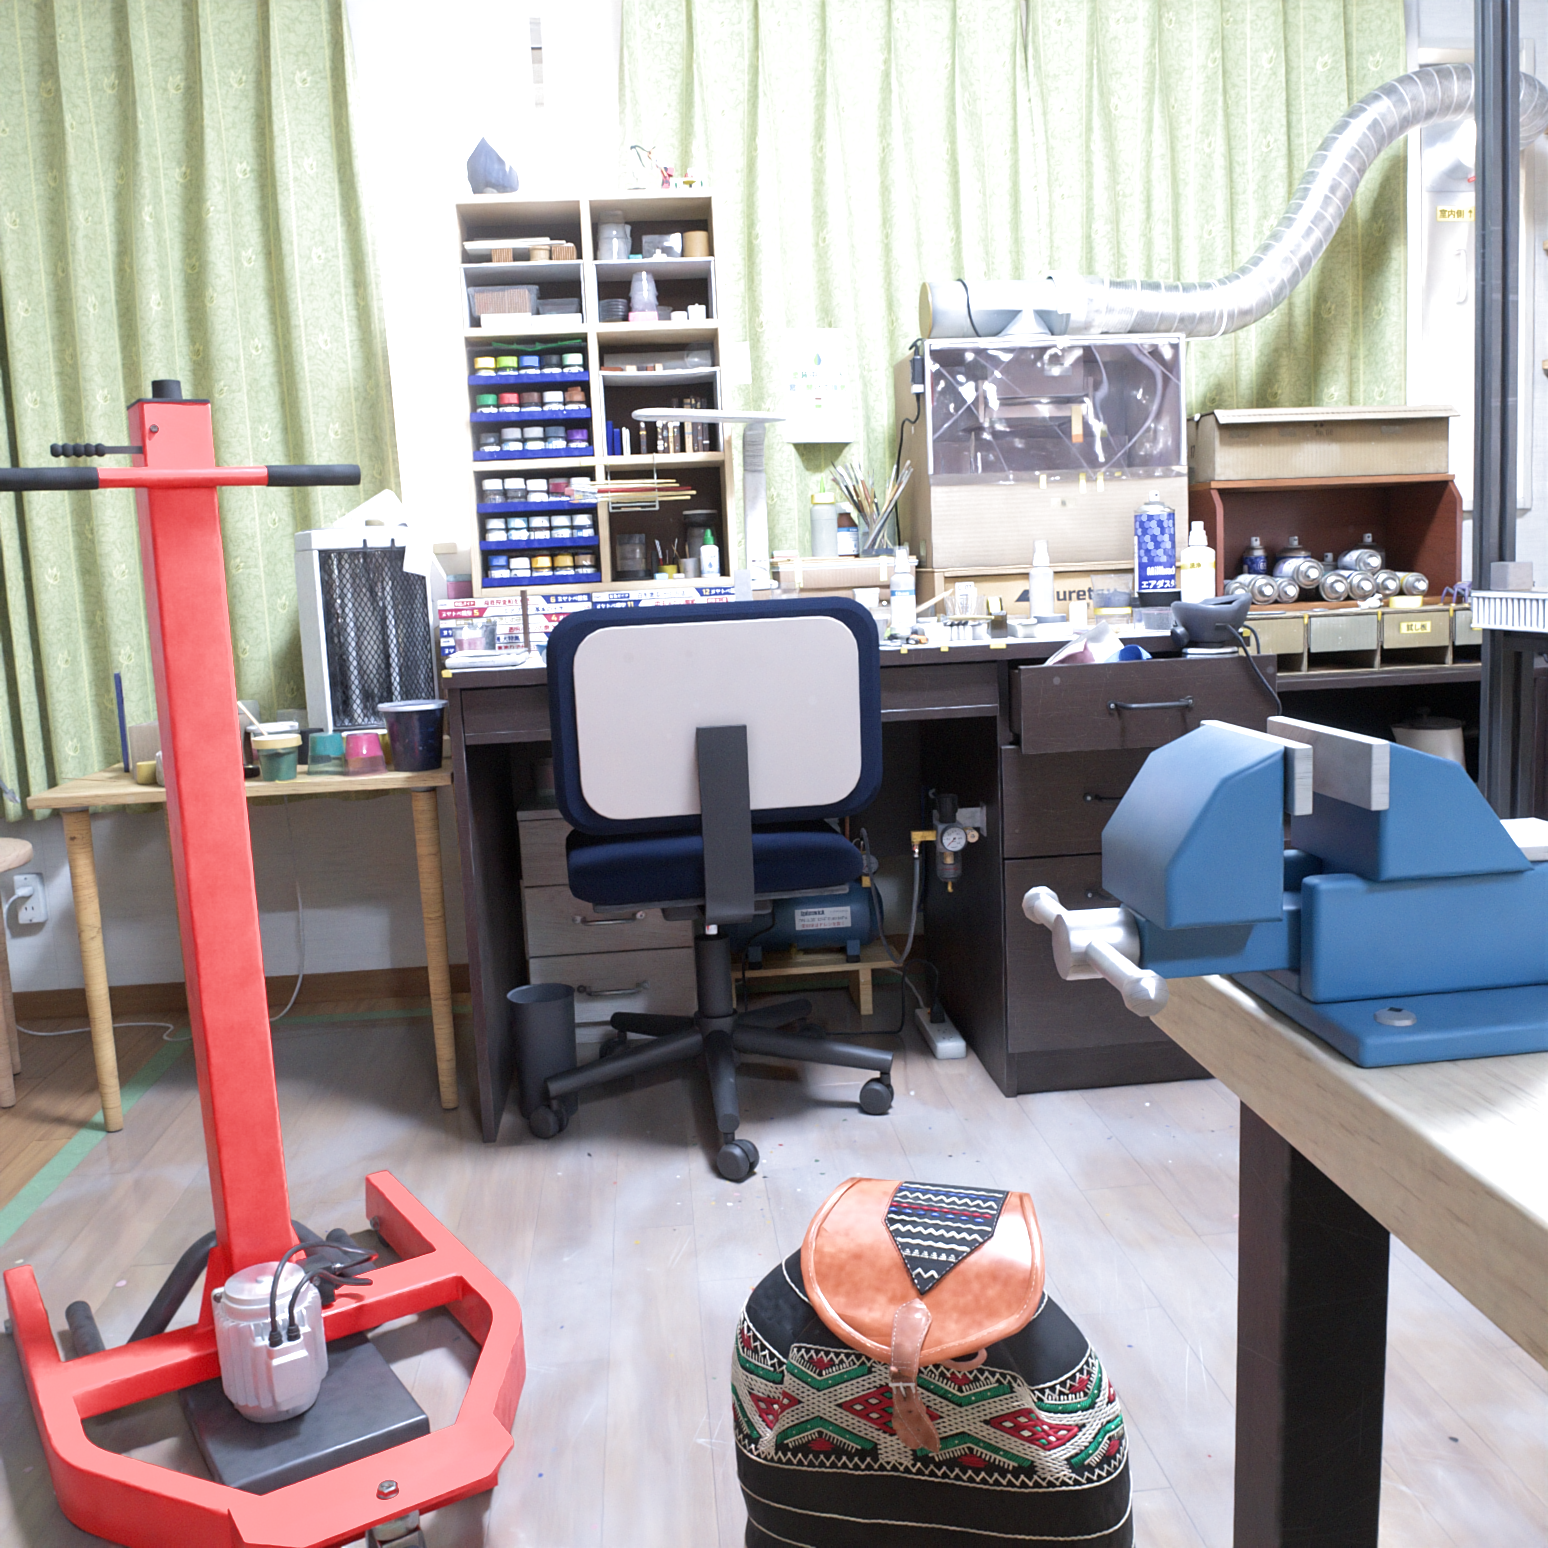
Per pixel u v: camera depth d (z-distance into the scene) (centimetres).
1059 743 198.0
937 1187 105.9
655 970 249.4
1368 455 250.3
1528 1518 117.5
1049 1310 100.8
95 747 269.3
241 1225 139.6
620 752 185.7
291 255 256.5
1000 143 271.0
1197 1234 171.8
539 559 240.8
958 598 236.8
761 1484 102.1
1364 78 274.8
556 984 223.6
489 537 239.8
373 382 264.3
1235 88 273.0
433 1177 198.9
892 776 273.1
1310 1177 35.8
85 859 213.4
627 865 197.8
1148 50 268.3
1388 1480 123.8
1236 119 274.0
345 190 260.5
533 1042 215.2
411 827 282.9
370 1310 147.9
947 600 229.2
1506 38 176.6
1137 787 32.5
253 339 262.0
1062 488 238.5
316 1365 135.9
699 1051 217.1
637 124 261.8
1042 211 268.9
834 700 189.1
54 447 124.4
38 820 276.0
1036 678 196.5
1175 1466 127.8
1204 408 278.9
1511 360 181.8
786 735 188.9
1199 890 28.9
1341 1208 36.0
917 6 264.8
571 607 240.1
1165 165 268.6
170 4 252.1
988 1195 104.3
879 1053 213.8
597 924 243.5
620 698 184.4
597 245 248.7
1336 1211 36.0
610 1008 249.6
